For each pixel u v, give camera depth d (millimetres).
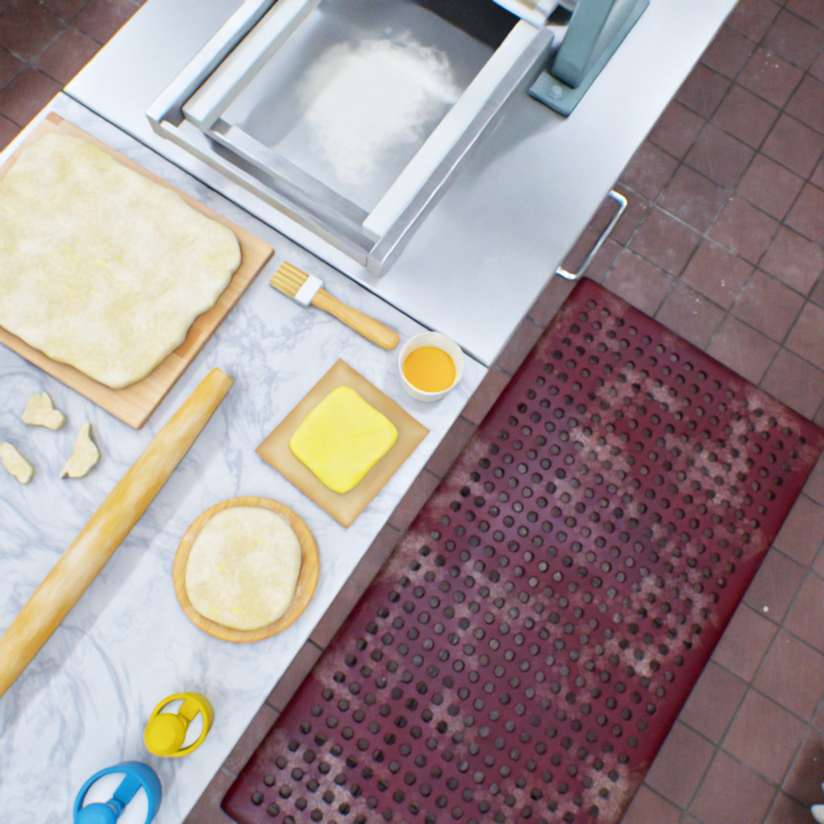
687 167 2152
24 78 2074
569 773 1742
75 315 955
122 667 896
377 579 1810
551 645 1795
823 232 2132
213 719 886
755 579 1880
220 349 998
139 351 949
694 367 1991
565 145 1109
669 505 1897
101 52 1093
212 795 1680
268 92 1096
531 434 1916
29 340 945
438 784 1704
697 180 2144
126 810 820
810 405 2003
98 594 914
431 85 1117
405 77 1118
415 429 986
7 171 1021
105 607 910
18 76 2074
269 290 1023
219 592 890
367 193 1068
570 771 1743
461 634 1786
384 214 973
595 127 1120
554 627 1805
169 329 960
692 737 1780
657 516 1902
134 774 821
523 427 1921
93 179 1001
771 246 2110
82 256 975
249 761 1695
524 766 1726
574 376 1962
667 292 2055
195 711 840
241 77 1010
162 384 965
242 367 994
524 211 1078
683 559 1866
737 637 1843
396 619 1797
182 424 928
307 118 1090
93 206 993
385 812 1695
